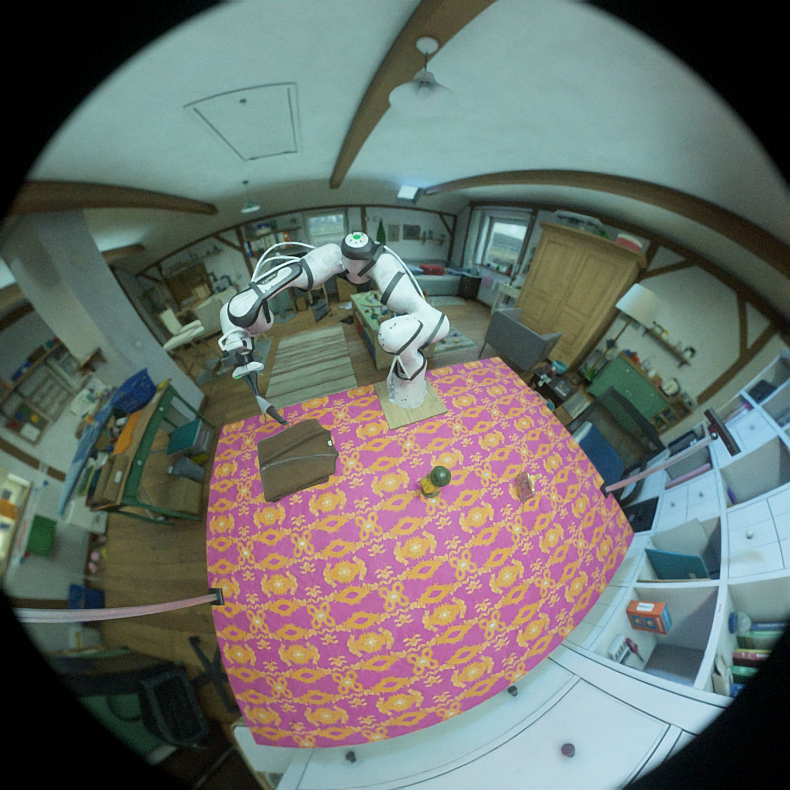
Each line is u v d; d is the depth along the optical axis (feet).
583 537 1.316
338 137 2.091
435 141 2.461
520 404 2.670
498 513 1.631
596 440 3.110
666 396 3.090
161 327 6.243
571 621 0.721
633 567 0.878
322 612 0.952
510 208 6.735
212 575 0.883
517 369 7.278
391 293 1.553
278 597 0.959
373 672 0.608
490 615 0.961
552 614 0.838
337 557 1.316
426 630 0.909
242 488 1.594
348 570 1.249
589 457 2.865
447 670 0.623
